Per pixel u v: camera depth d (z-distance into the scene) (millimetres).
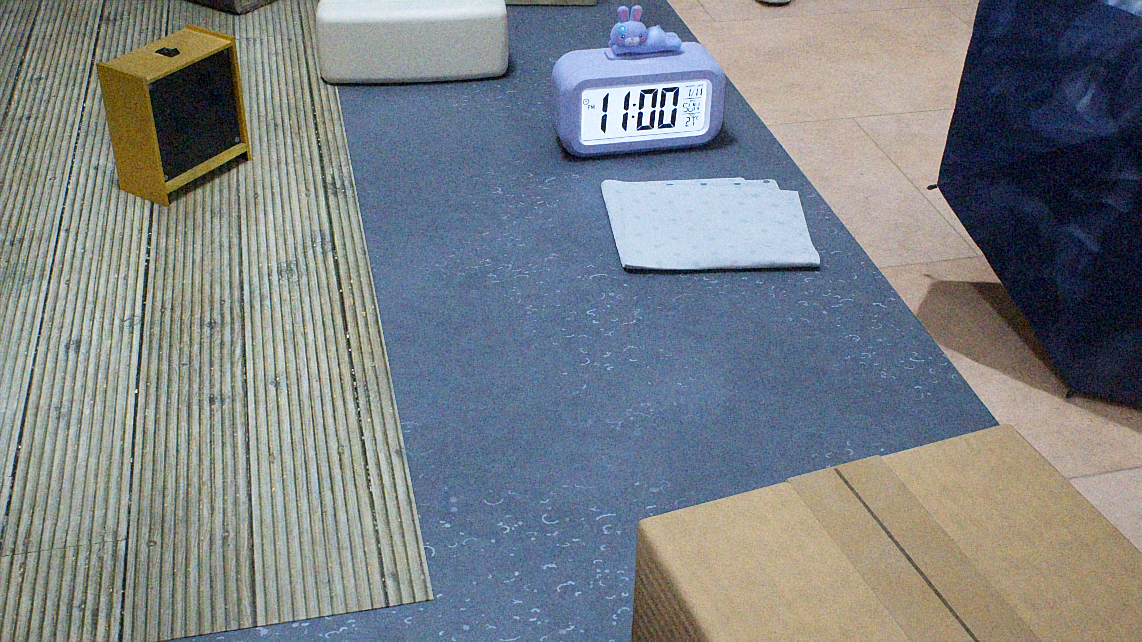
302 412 782
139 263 919
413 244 946
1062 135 2047
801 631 500
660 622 547
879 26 3387
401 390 803
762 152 1073
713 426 777
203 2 1324
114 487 724
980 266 2413
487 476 738
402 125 1106
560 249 942
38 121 1105
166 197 982
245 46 1243
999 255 2120
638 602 570
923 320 2263
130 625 641
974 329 2242
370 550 687
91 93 1152
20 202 989
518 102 1146
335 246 941
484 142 1081
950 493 566
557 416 784
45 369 814
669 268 914
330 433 766
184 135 985
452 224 970
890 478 574
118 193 1002
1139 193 1979
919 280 2370
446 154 1063
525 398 798
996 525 550
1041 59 2100
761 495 564
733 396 802
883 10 3482
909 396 804
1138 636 499
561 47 1249
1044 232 2071
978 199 2136
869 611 509
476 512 713
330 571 674
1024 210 2088
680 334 856
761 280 911
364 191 1010
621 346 844
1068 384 2115
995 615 507
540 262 927
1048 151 2056
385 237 953
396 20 1136
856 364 831
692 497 726
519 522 707
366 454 751
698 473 742
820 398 801
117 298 882
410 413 784
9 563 674
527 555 687
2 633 635
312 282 901
